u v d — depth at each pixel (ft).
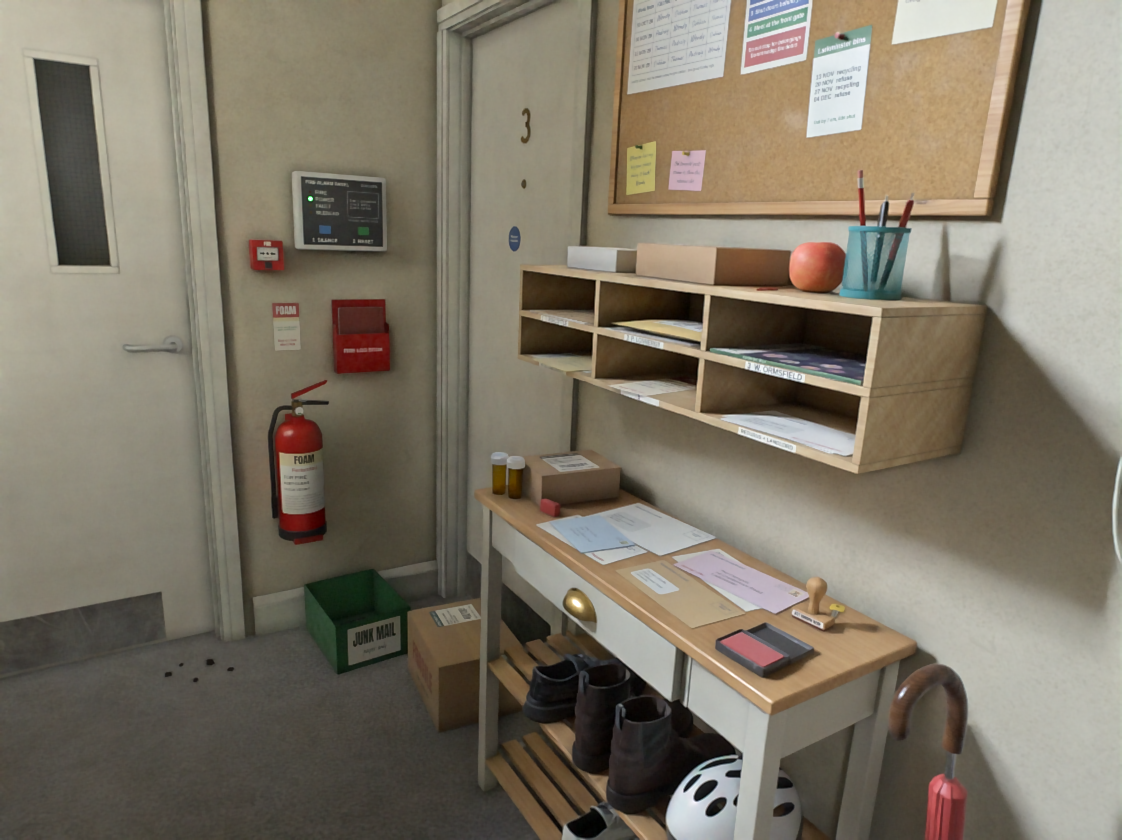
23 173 6.484
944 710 3.693
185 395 7.589
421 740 6.719
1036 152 3.095
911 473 3.722
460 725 6.910
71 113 9.014
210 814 5.778
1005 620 3.392
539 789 5.748
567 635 6.317
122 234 6.977
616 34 5.381
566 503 5.354
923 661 3.765
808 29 3.937
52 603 7.386
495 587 5.700
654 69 5.005
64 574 7.383
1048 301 3.111
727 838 3.851
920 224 3.556
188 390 7.593
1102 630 3.057
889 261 3.353
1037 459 3.208
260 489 7.980
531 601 7.896
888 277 3.387
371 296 8.132
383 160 7.861
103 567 7.556
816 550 4.279
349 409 8.298
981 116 3.231
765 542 4.613
